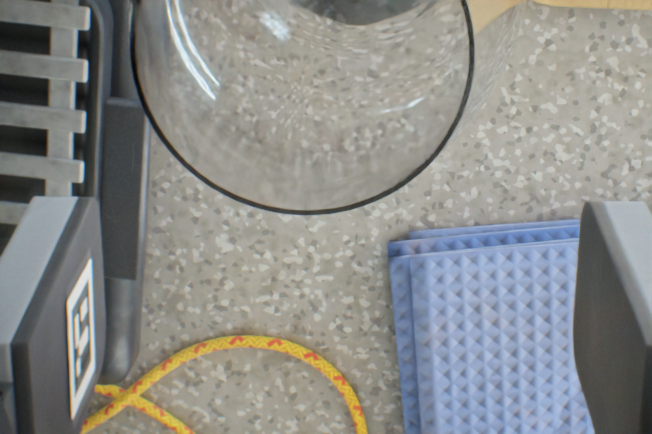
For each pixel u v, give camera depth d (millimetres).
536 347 474
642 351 130
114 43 427
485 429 483
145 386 492
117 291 453
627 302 137
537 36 458
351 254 483
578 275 165
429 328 474
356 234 480
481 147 470
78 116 413
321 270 485
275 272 485
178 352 493
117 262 435
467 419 482
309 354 490
